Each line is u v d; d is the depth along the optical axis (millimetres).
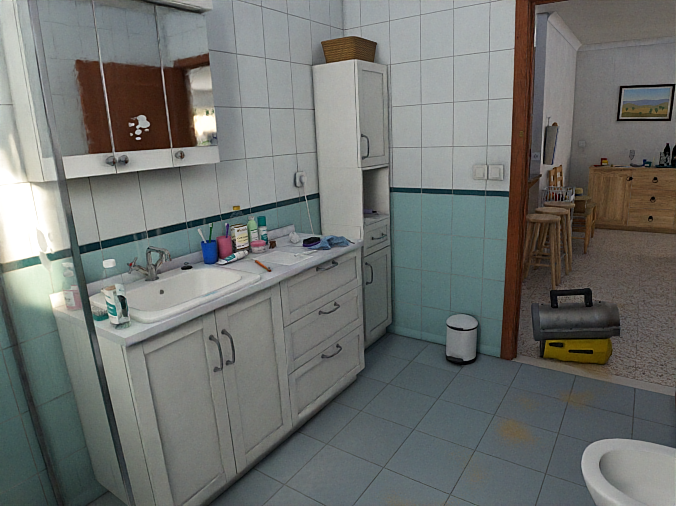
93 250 1662
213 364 1600
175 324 1422
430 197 2770
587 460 1331
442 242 2797
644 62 5620
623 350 2752
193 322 1506
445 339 2949
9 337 1435
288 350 1951
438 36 2502
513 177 2451
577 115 6225
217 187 2129
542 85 4383
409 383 2532
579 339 2607
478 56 2407
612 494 1195
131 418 1397
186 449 1544
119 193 1725
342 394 2456
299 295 1987
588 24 4731
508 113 2393
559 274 3996
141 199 1807
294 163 2574
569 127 6078
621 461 1377
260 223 2288
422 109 2662
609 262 4546
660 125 5690
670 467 1322
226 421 1682
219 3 2009
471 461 1897
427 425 2156
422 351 2897
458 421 2172
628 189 5722
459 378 2555
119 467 1162
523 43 2257
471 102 2490
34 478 1553
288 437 2117
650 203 5615
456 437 2057
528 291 3855
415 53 2602
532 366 2636
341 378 2359
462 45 2440
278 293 1855
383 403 2355
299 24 2474
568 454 1896
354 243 2274
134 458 1465
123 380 1361
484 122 2477
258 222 2292
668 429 1998
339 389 2459
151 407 1399
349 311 2356
